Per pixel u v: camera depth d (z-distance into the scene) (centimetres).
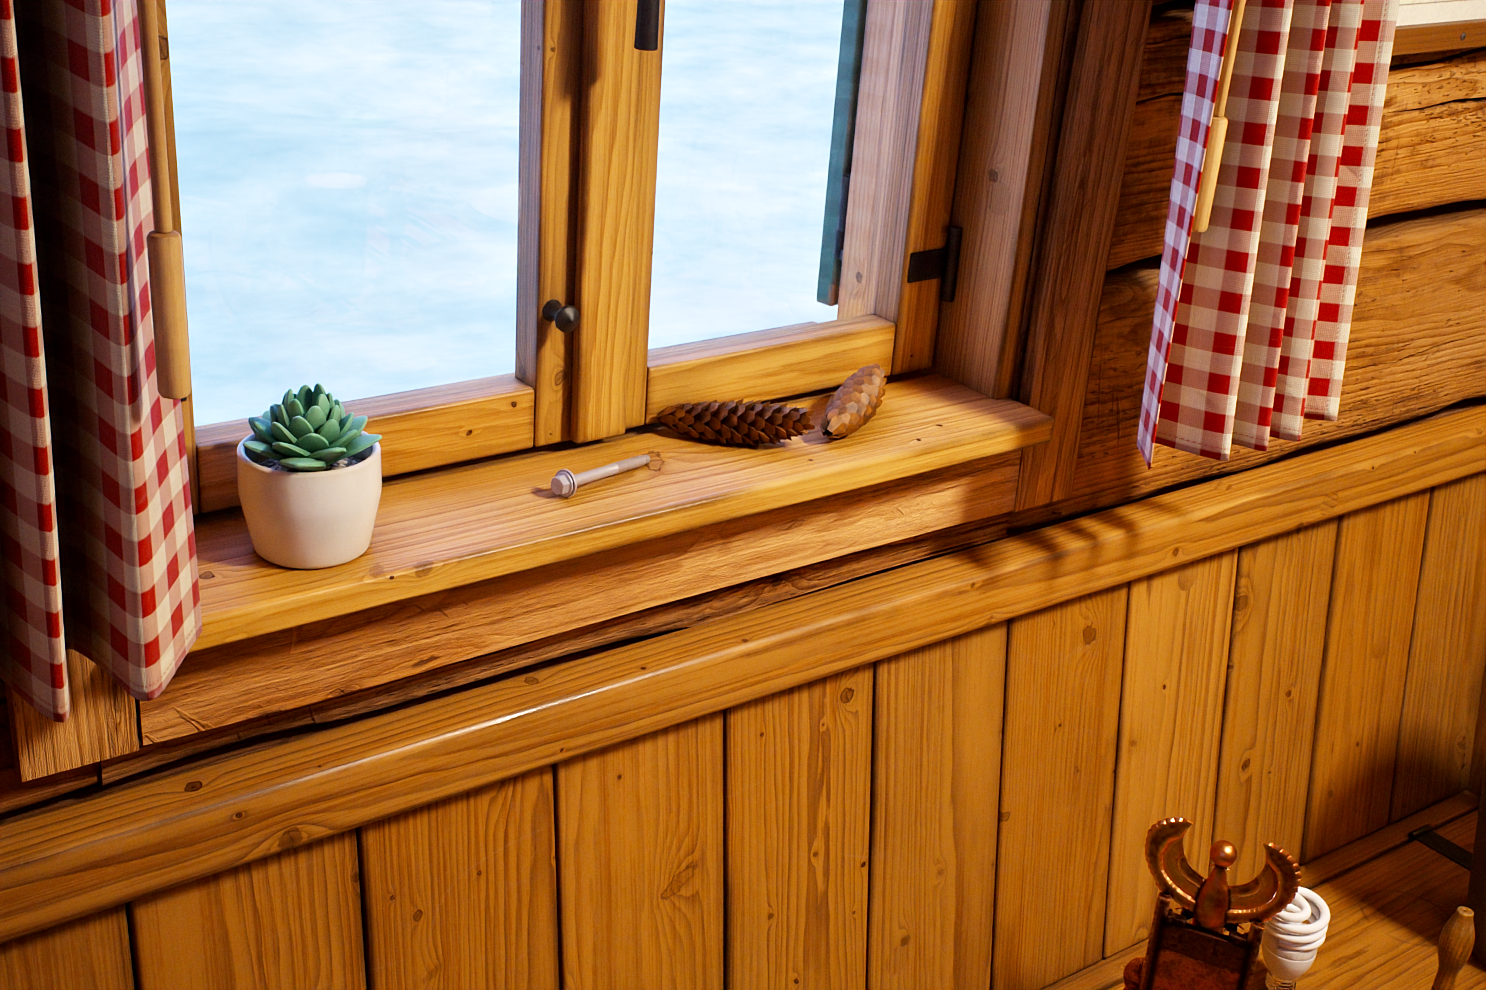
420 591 107.2
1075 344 140.7
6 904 98.4
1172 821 141.7
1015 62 131.2
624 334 122.9
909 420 134.3
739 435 126.1
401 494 115.9
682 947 132.8
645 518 115.8
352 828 110.8
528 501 116.2
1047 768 153.3
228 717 106.8
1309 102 124.4
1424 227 168.5
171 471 90.9
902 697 140.1
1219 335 128.5
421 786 112.6
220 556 106.1
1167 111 140.1
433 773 112.8
